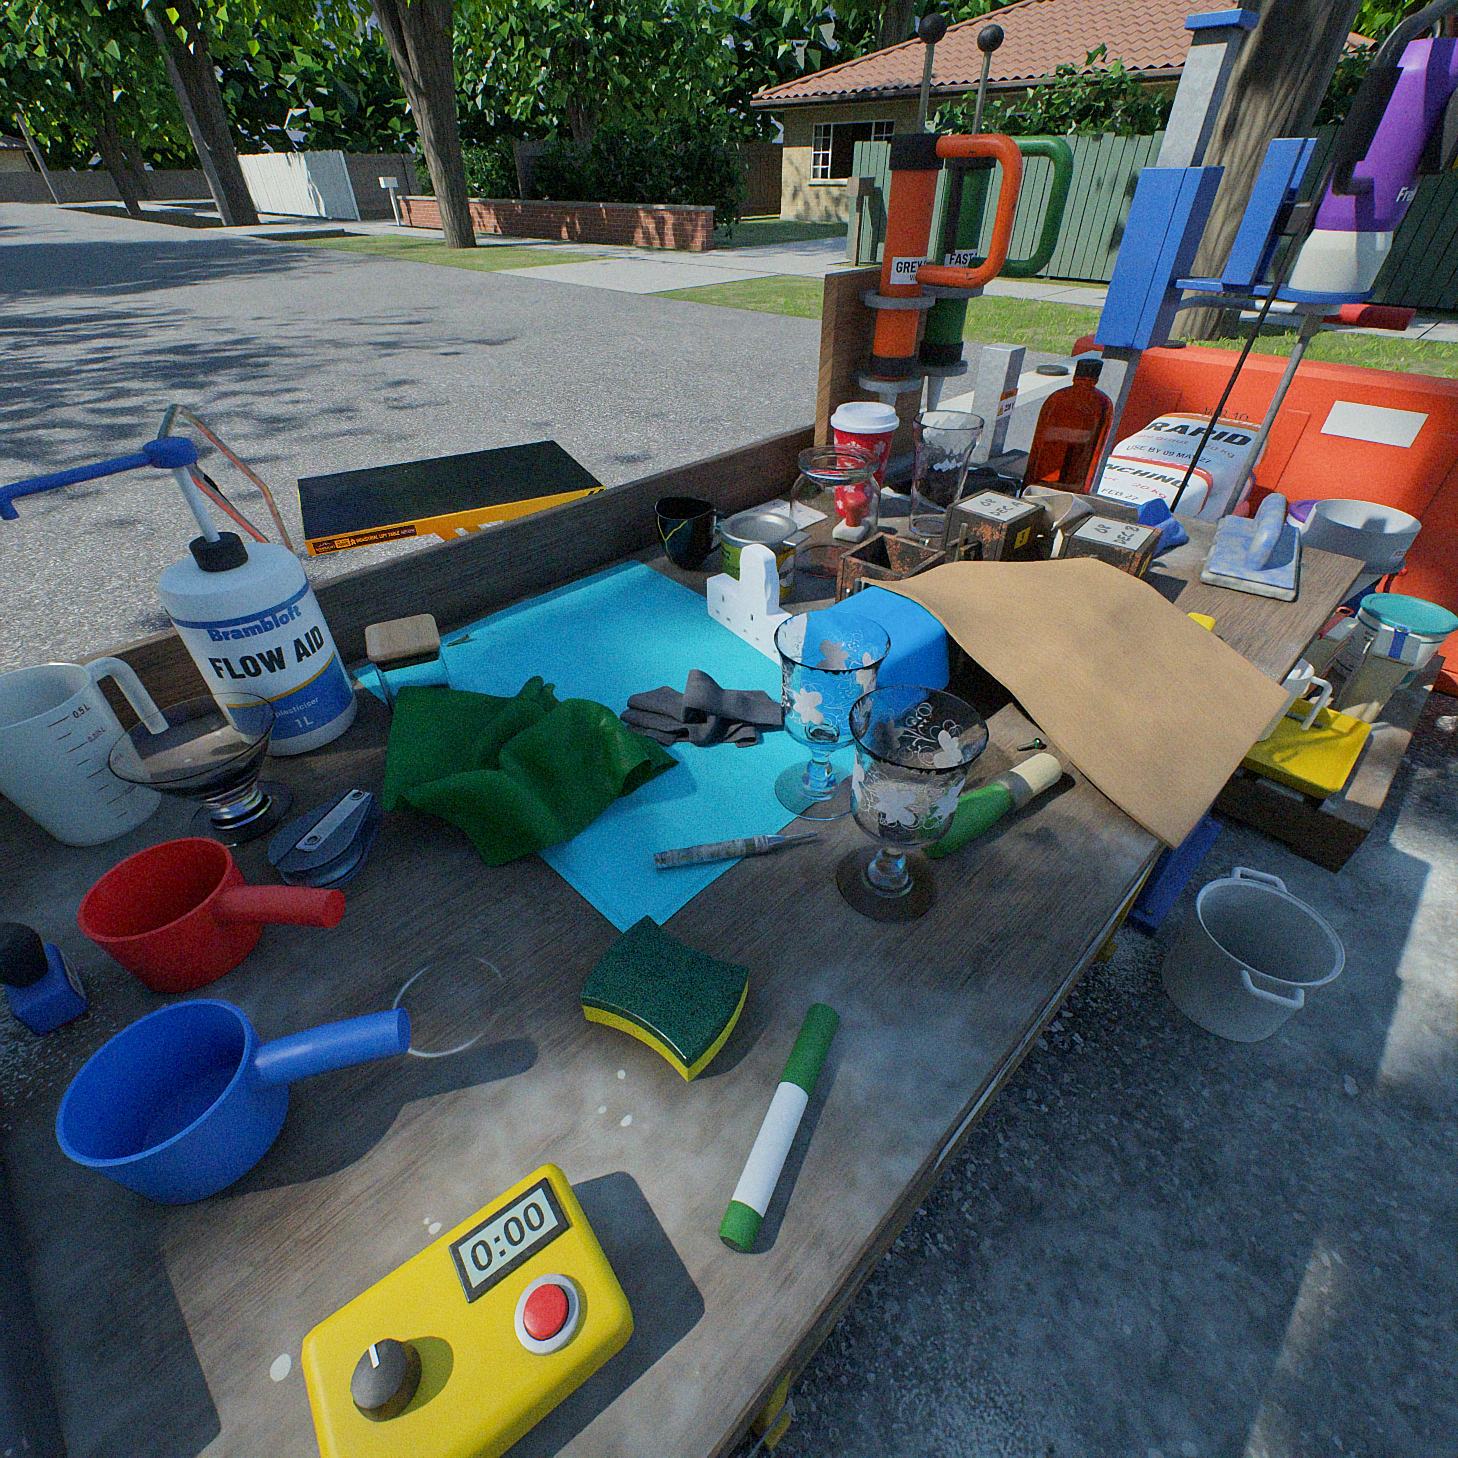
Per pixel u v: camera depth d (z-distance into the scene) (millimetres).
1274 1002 1164
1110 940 1410
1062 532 923
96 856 560
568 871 541
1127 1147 1176
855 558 786
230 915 446
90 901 447
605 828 576
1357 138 809
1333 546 1450
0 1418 272
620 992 432
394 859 554
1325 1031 1328
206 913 444
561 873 539
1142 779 592
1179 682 672
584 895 523
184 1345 326
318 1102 410
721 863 545
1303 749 1743
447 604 826
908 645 600
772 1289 339
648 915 477
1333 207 963
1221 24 964
